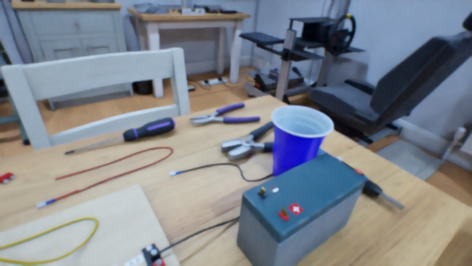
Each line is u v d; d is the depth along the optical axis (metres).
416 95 1.452
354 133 1.758
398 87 1.402
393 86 1.422
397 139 2.022
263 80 2.408
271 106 0.685
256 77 2.396
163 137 0.520
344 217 0.335
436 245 0.346
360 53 2.164
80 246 0.289
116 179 0.407
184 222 0.347
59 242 0.297
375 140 1.779
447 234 0.363
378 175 0.466
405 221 0.378
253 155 0.490
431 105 1.830
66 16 1.779
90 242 0.300
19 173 0.403
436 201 0.419
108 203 0.351
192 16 2.118
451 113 1.745
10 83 0.500
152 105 2.210
